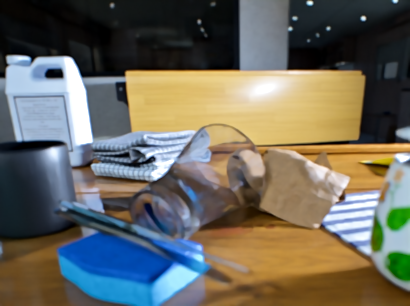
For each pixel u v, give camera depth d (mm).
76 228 395
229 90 1545
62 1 4415
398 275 247
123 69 6462
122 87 1502
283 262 310
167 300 256
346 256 320
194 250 245
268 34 2173
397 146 855
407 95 4436
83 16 5214
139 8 4751
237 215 430
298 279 282
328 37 7692
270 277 286
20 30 3861
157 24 5923
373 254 270
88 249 278
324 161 476
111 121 2353
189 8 4801
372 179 594
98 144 633
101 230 299
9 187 345
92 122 2354
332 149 855
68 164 386
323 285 273
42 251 339
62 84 680
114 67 6448
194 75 1520
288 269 298
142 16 5263
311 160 783
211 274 225
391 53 5871
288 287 271
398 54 5630
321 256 321
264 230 382
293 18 5532
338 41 8078
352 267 300
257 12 2129
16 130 720
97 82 2264
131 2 4428
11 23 3727
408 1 4689
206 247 342
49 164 358
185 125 1551
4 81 2256
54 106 693
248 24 2152
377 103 6525
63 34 4856
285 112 1640
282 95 1609
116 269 246
